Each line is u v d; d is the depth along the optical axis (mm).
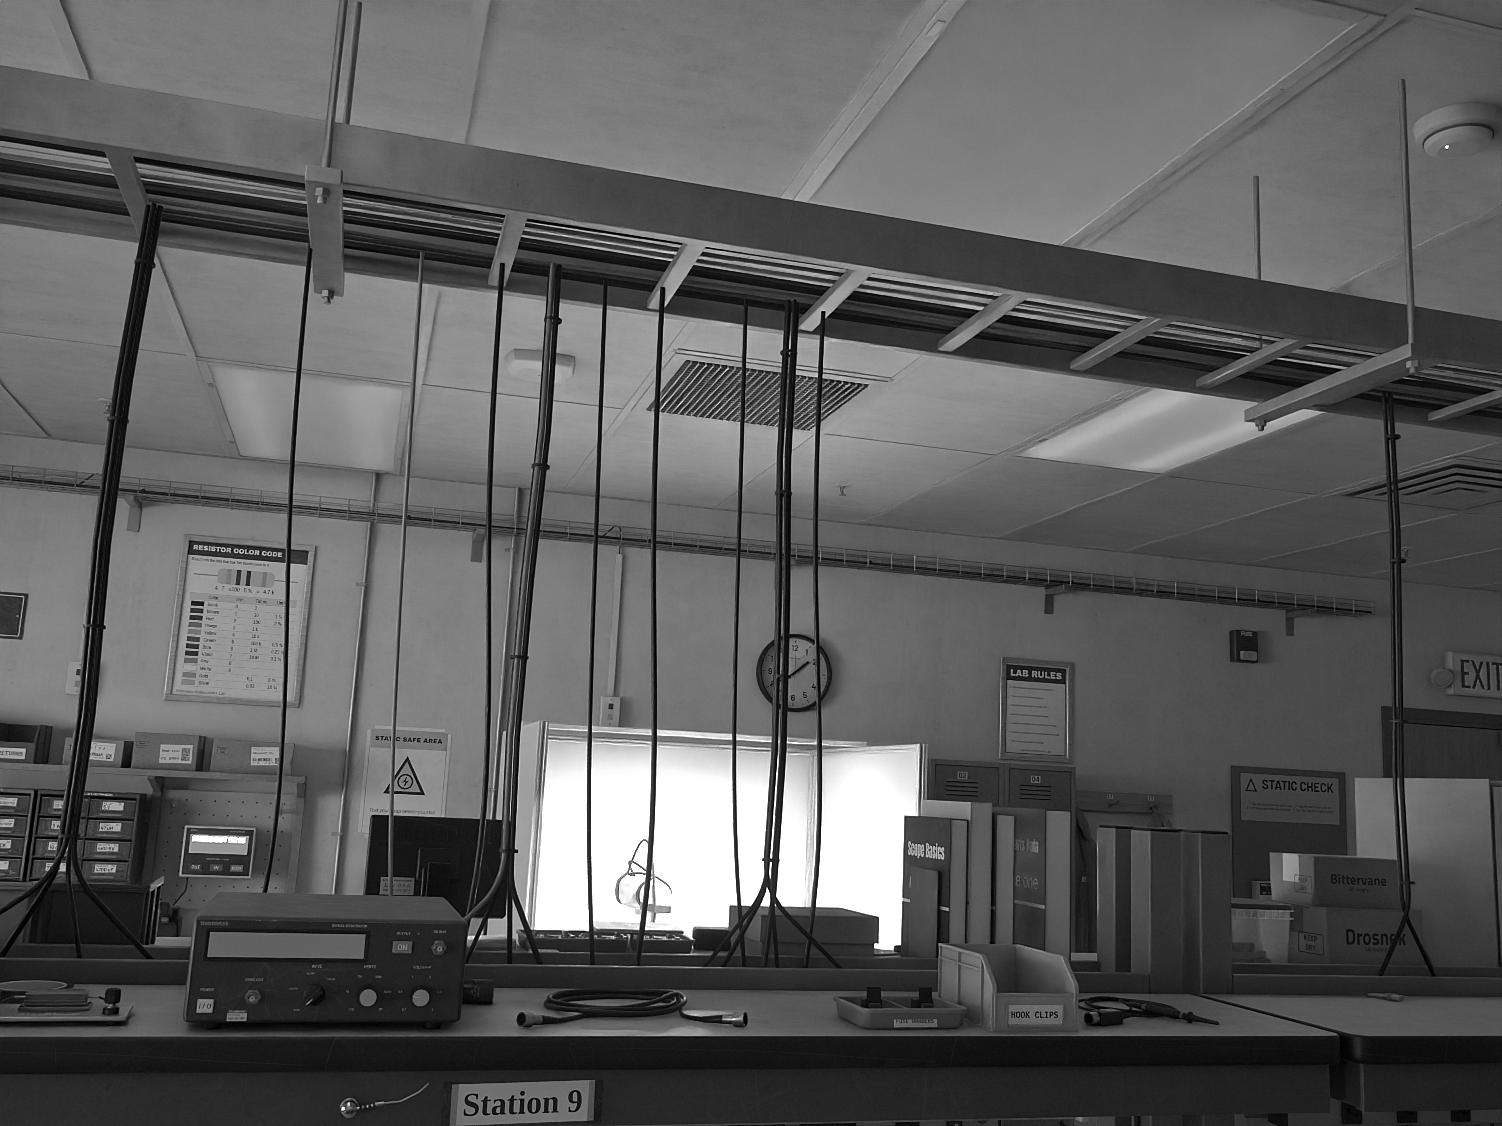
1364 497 4600
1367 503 4735
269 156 1563
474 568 5058
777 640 1793
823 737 5331
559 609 5122
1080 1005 1651
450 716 4950
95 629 1564
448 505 5067
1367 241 2599
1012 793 5011
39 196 1725
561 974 1590
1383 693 6090
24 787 4533
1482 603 6320
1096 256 1853
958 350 2089
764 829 4470
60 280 3159
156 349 3649
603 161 2421
